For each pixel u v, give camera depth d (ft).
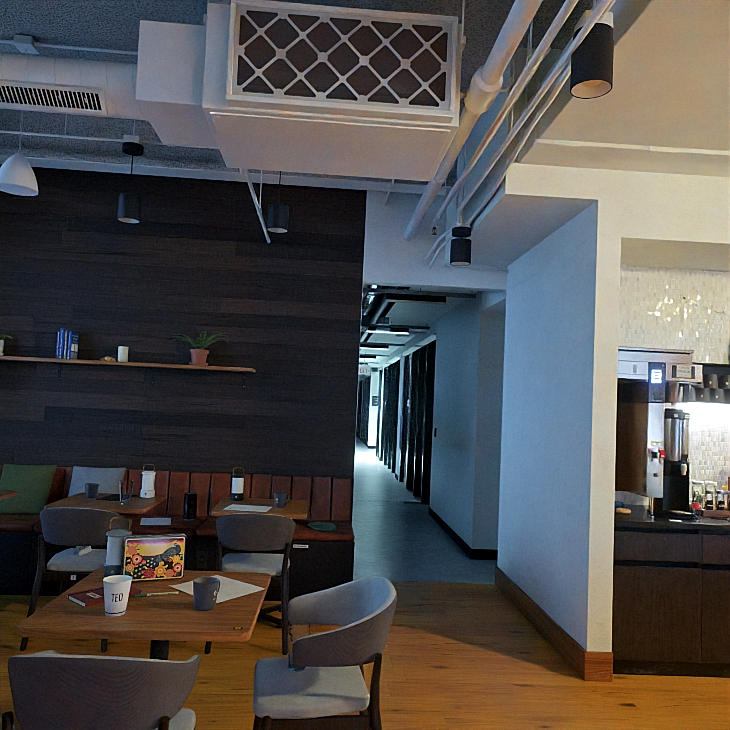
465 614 15.122
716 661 12.027
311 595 8.460
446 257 17.951
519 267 17.099
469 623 14.507
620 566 12.003
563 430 13.418
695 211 12.363
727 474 14.428
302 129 9.882
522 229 14.486
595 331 12.118
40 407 17.250
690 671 12.202
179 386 17.515
